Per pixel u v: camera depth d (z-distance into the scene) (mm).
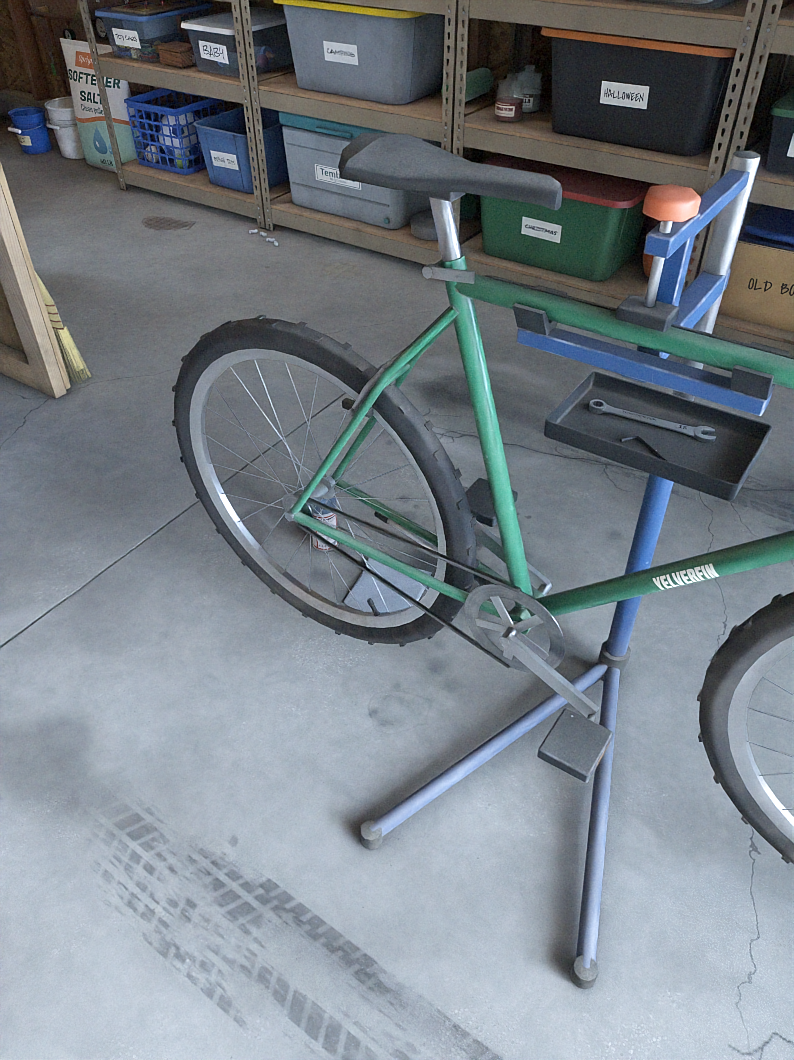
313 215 3351
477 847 1410
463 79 2664
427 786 1453
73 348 2531
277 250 3360
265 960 1272
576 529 2038
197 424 1514
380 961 1270
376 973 1257
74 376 2593
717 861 1390
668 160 2450
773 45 2144
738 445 1169
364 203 3229
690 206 803
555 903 1337
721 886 1357
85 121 4009
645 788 1495
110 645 1757
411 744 1567
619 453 1130
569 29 2458
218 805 1472
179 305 2983
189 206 3744
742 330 2608
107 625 1801
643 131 2488
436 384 2562
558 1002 1225
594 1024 1203
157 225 3569
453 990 1238
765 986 1241
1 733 1589
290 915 1324
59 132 4195
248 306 2975
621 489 2159
